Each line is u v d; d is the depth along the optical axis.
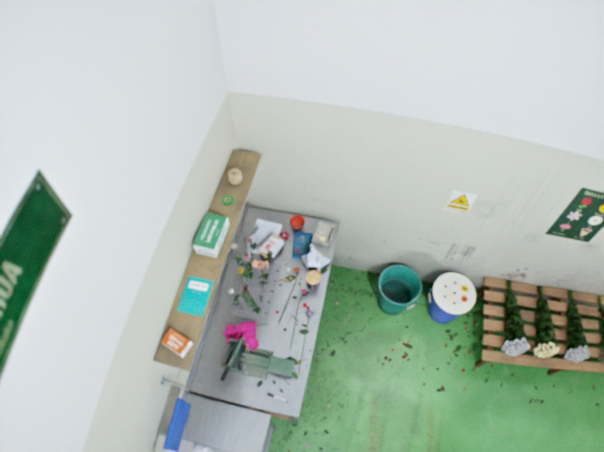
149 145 1.656
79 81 1.121
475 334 3.657
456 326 3.706
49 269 1.142
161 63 1.598
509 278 3.590
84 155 1.234
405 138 2.483
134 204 1.624
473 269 3.590
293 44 2.084
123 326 1.672
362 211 3.219
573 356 3.049
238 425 2.492
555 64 1.781
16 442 0.995
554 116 2.045
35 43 0.890
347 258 3.897
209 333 2.836
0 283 0.923
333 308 3.827
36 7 0.851
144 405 1.963
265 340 2.812
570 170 2.336
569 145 2.178
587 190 2.430
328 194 3.129
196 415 2.520
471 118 2.228
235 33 2.087
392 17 1.829
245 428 2.481
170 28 1.593
